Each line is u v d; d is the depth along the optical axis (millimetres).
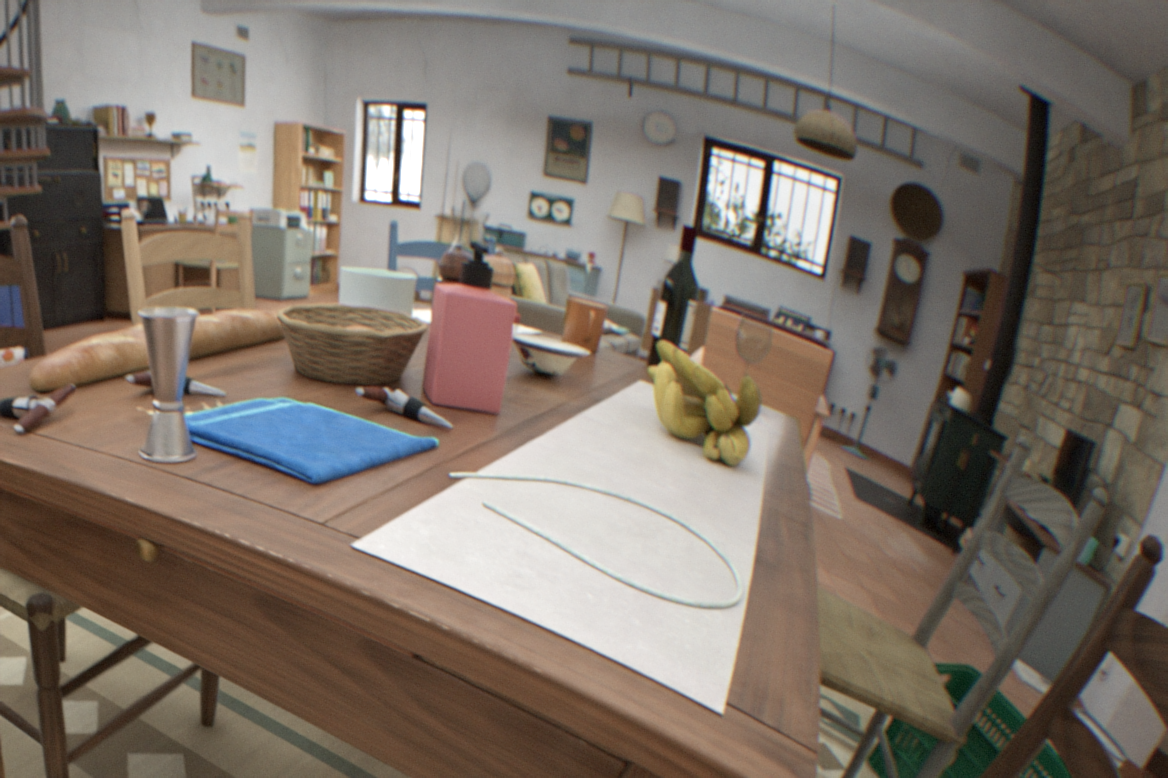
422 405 651
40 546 662
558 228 5315
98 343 748
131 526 509
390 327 849
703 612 388
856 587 2115
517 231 5613
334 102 6006
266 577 446
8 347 1209
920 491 2876
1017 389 2261
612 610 384
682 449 678
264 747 1438
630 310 4071
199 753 1429
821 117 2076
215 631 556
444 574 411
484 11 3517
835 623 993
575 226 5188
